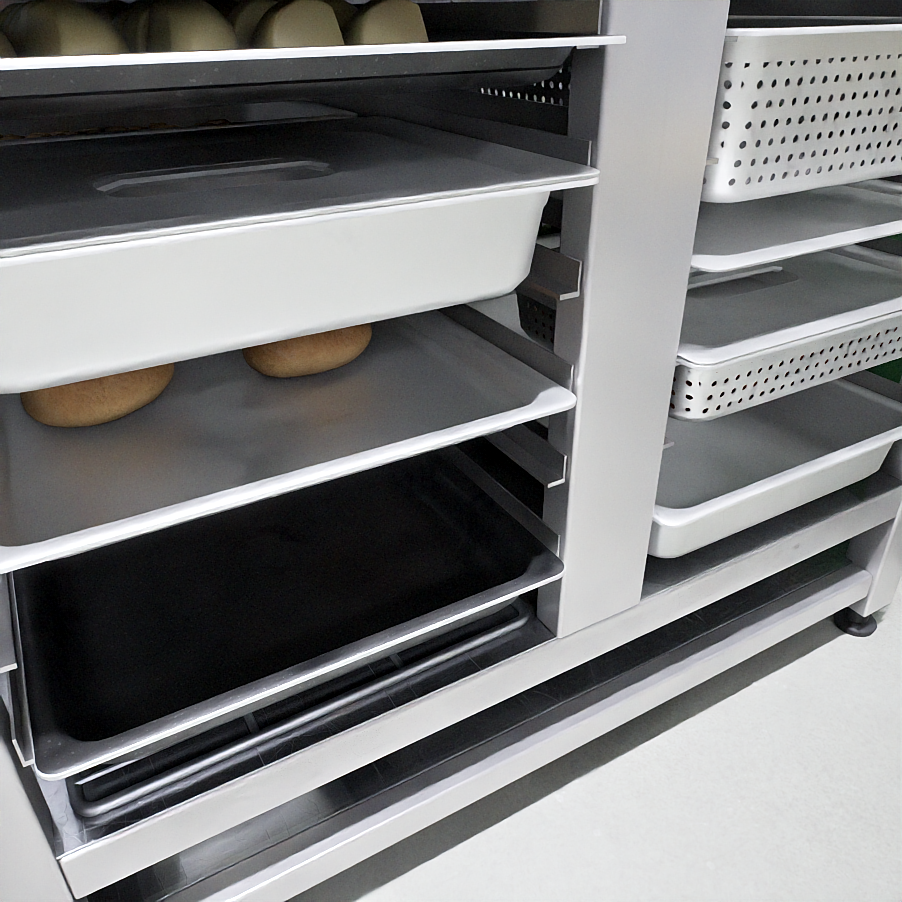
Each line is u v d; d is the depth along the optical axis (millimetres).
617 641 605
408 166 431
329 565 579
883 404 717
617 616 590
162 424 468
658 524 590
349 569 574
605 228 417
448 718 539
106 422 458
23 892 416
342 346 510
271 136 529
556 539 523
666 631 728
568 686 671
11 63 240
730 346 507
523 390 475
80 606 542
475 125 481
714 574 633
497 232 388
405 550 594
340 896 607
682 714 758
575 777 697
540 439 508
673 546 600
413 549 594
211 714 409
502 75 343
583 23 376
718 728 743
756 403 571
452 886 613
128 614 534
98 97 270
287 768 480
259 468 423
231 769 470
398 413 478
